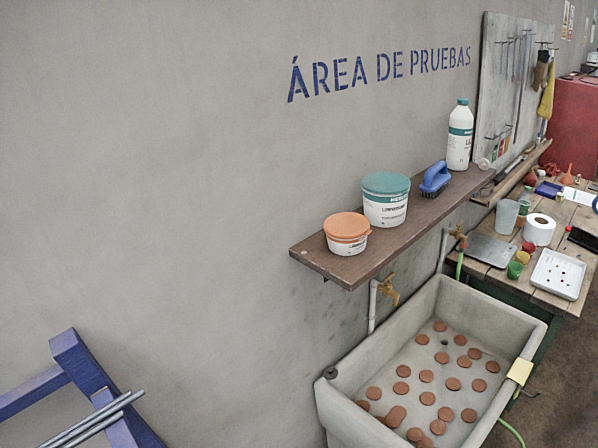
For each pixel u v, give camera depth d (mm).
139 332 627
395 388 1321
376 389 1328
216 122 584
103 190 491
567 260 1431
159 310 643
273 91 639
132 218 542
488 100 1294
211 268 697
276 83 636
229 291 754
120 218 527
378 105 867
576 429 1515
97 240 511
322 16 641
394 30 800
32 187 413
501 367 1332
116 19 404
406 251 1289
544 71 1536
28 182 407
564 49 2209
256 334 870
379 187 828
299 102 692
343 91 764
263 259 790
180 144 554
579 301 1220
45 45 356
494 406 955
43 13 336
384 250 788
